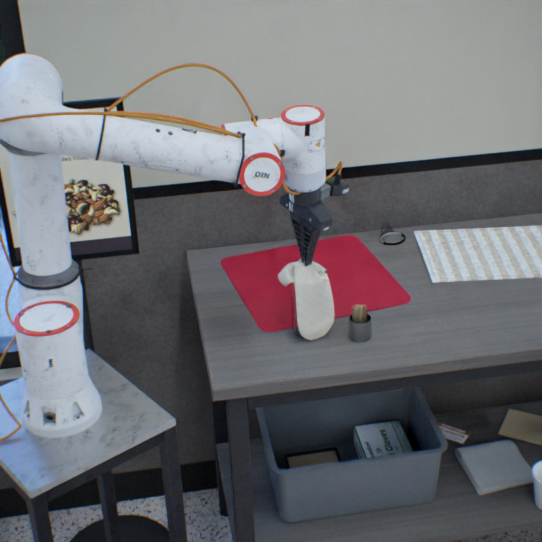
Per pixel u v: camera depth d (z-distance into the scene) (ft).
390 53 7.617
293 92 7.630
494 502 7.789
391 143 7.971
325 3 7.351
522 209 8.456
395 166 8.062
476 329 6.738
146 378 8.601
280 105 7.661
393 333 6.725
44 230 5.909
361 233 8.041
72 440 5.914
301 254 6.450
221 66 7.438
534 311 6.918
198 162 5.422
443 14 7.545
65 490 5.698
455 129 8.010
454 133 8.026
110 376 6.483
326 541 7.475
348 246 7.832
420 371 6.435
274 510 7.785
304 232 6.314
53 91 5.410
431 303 7.053
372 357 6.481
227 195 7.927
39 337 5.668
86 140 5.246
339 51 7.541
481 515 7.667
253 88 7.561
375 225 8.284
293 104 7.675
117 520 7.424
